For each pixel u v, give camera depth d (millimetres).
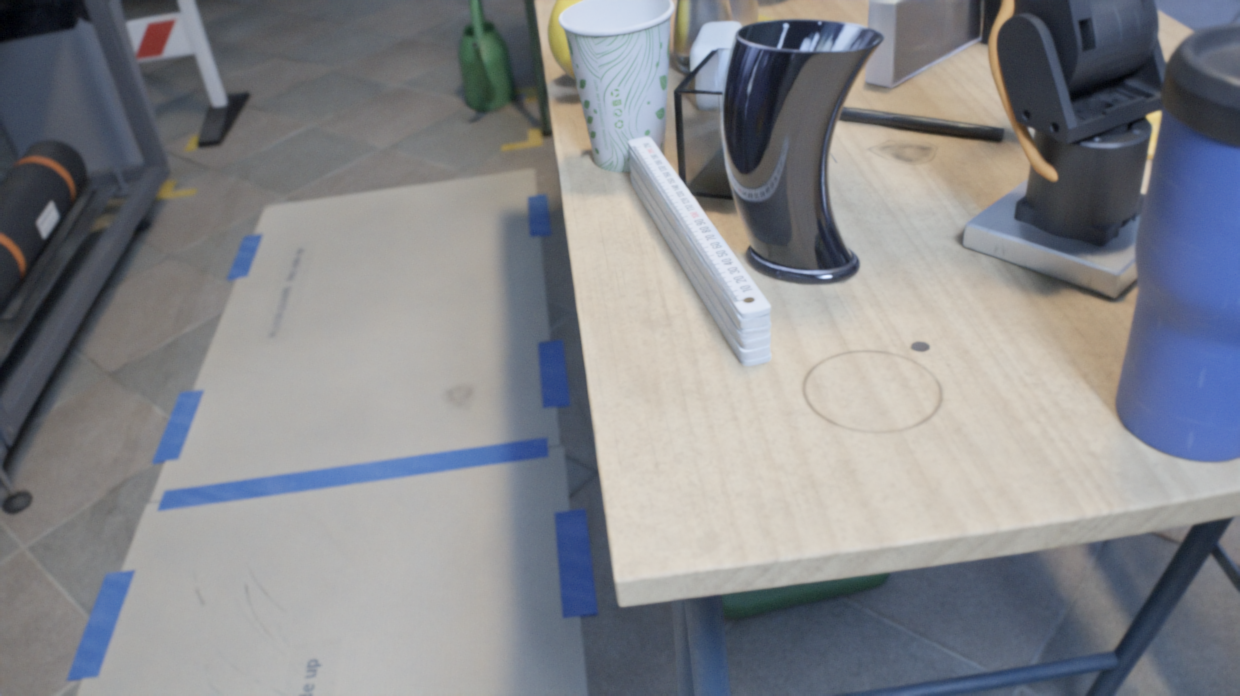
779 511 444
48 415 1910
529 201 2376
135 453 1780
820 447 473
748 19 888
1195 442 427
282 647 1379
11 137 2568
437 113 2910
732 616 1321
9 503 1683
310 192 2578
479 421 1724
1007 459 452
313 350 1972
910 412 485
